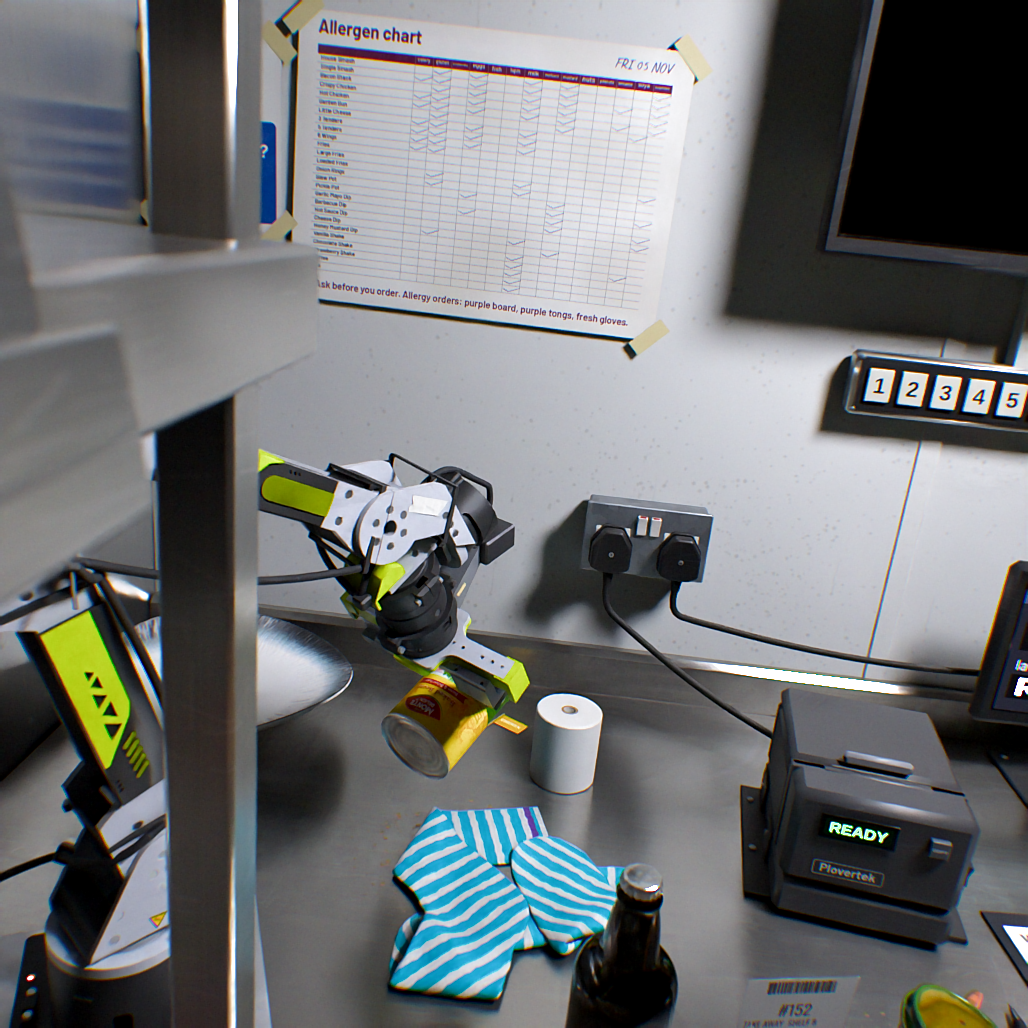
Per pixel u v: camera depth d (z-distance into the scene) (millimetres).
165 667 296
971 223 874
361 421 1085
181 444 272
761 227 985
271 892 771
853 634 1123
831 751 834
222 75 240
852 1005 718
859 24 842
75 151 881
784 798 822
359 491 615
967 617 1105
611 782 972
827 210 885
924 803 762
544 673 1146
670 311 1020
